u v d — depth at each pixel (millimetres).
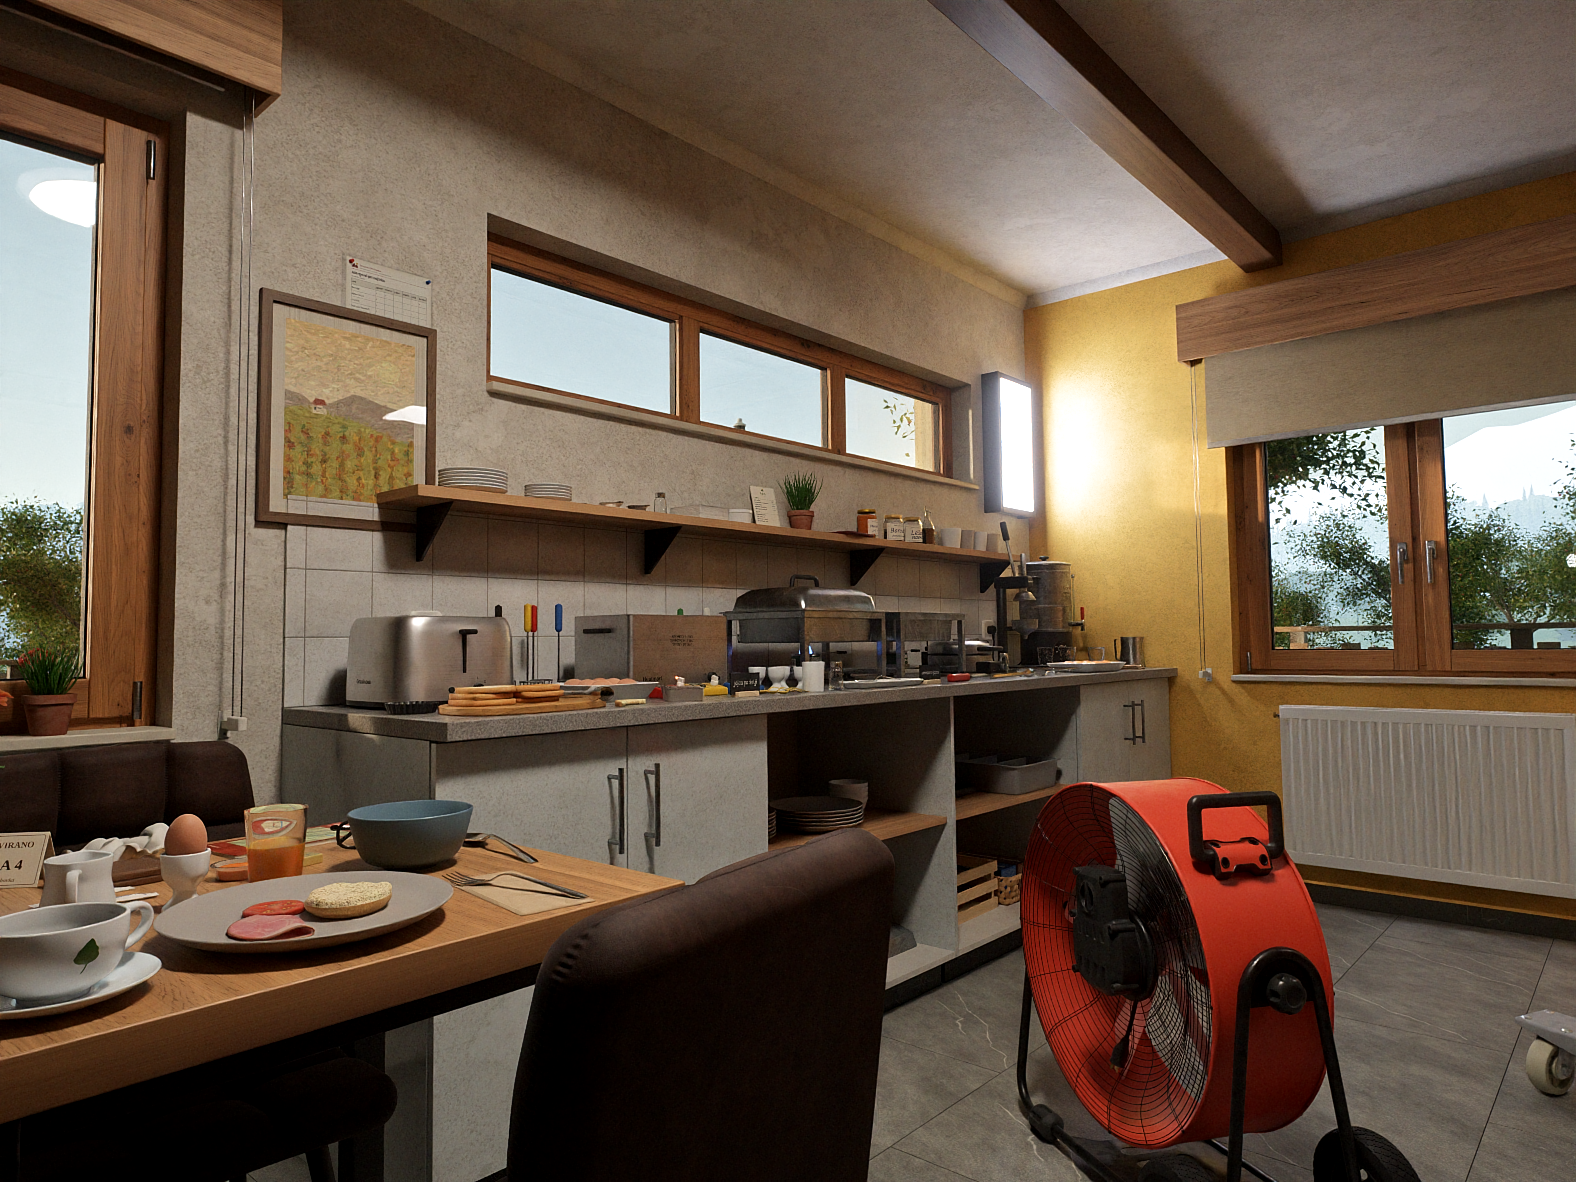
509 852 1343
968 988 2932
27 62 1895
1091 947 1883
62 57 1891
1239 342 3968
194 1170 1121
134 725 2016
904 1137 2059
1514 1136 2035
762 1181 651
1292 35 2681
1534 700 3411
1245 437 4010
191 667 2009
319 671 2187
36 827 1390
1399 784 3581
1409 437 3770
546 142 2723
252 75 2021
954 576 4168
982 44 2489
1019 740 3744
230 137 2111
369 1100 1271
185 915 978
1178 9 2565
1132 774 3905
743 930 597
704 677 2574
